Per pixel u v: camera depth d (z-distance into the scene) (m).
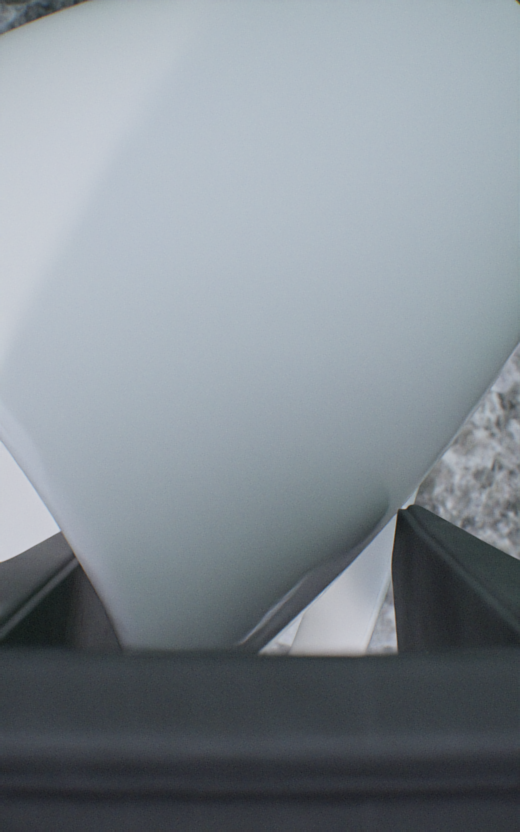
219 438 0.121
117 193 0.121
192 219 0.123
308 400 0.128
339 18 0.147
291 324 0.127
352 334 0.132
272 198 0.128
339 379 0.131
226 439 0.121
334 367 0.130
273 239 0.127
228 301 0.123
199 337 0.120
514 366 0.528
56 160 0.121
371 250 0.134
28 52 0.135
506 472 0.518
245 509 0.124
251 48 0.138
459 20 0.158
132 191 0.122
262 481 0.125
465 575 0.110
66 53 0.134
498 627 0.095
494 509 0.514
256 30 0.141
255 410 0.124
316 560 0.138
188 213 0.123
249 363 0.123
